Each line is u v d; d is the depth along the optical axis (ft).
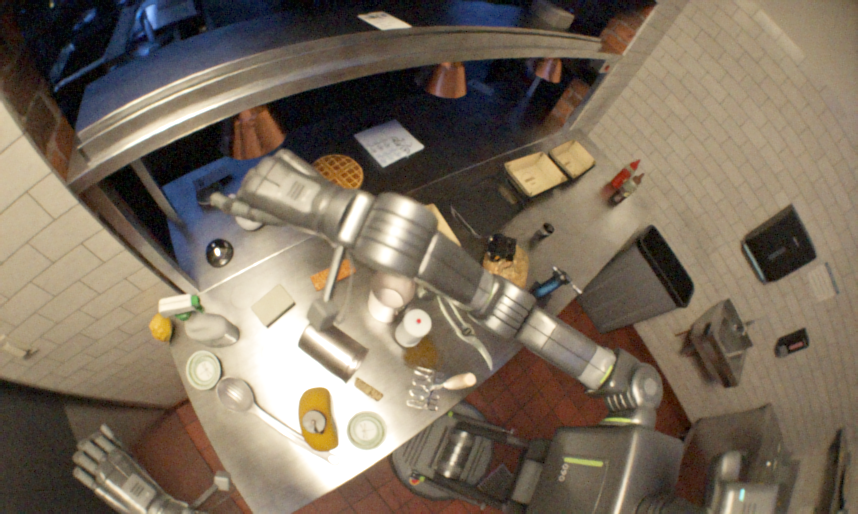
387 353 2.473
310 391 1.823
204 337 1.830
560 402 5.747
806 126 2.031
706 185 4.039
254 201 0.988
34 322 0.974
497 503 2.912
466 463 4.142
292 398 2.127
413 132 3.713
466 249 3.105
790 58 1.788
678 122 4.004
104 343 1.709
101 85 1.078
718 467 0.659
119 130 0.897
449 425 4.374
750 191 3.333
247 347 2.203
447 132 3.862
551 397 5.760
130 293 1.628
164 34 4.727
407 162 3.453
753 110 2.747
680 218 4.747
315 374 2.258
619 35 3.200
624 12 2.930
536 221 3.518
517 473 3.033
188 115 1.112
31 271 0.822
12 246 0.647
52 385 1.380
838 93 1.301
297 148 3.200
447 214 3.246
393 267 0.898
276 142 1.940
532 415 5.508
